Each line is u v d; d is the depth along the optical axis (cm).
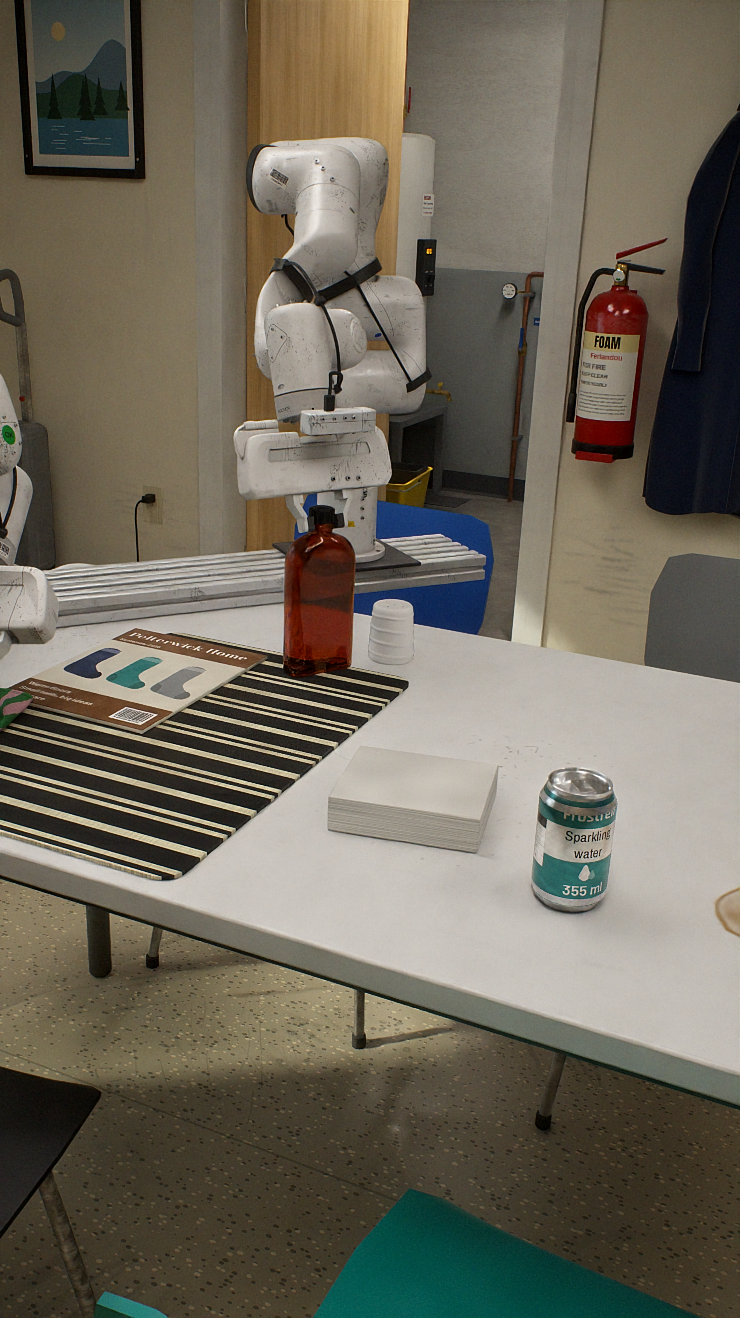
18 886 242.3
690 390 288.9
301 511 145.6
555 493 315.9
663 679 158.1
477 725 141.5
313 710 142.6
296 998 211.7
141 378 359.1
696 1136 183.9
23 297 367.6
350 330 149.3
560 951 98.8
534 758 133.6
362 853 112.4
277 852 112.0
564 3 509.2
